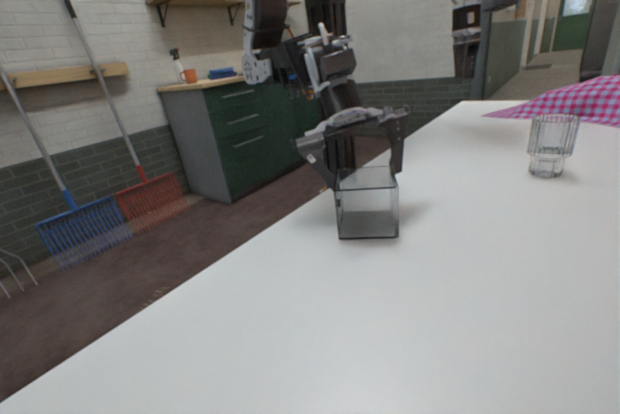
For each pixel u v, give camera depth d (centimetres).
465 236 38.8
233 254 42.0
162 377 26.3
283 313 31.1
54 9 180.6
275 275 36.7
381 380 23.6
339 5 64.0
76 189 203.6
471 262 34.3
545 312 27.1
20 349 128.9
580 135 66.2
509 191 47.9
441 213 44.6
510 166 56.4
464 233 39.4
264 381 24.7
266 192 248.4
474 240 37.8
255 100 233.9
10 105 172.8
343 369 24.8
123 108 217.5
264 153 250.0
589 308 26.9
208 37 258.8
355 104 43.4
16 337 135.7
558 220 39.3
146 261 178.2
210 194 249.2
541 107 83.5
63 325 138.7
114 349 29.7
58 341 130.2
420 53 289.8
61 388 26.6
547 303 28.0
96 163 210.1
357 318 29.3
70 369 28.3
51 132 188.8
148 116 231.6
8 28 167.4
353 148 78.0
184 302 34.5
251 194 248.7
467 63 68.6
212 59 265.0
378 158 69.9
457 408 21.1
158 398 24.6
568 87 82.1
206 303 33.9
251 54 60.1
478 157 62.4
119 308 144.2
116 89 212.2
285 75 55.6
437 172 58.3
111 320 137.6
